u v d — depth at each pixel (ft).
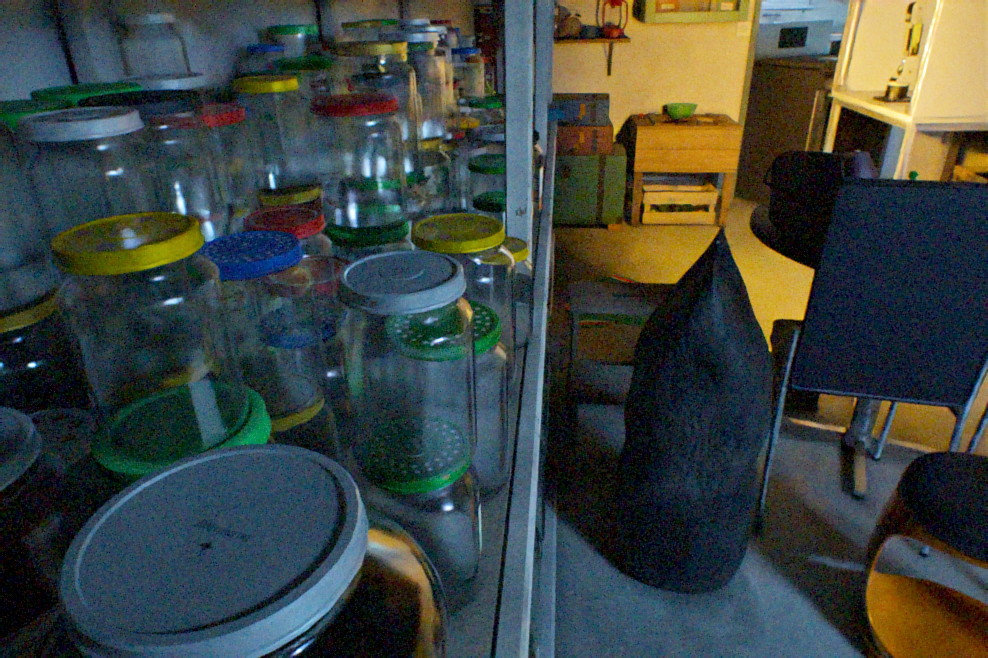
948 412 7.839
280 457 0.740
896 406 6.670
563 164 13.476
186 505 0.677
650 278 11.685
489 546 1.541
